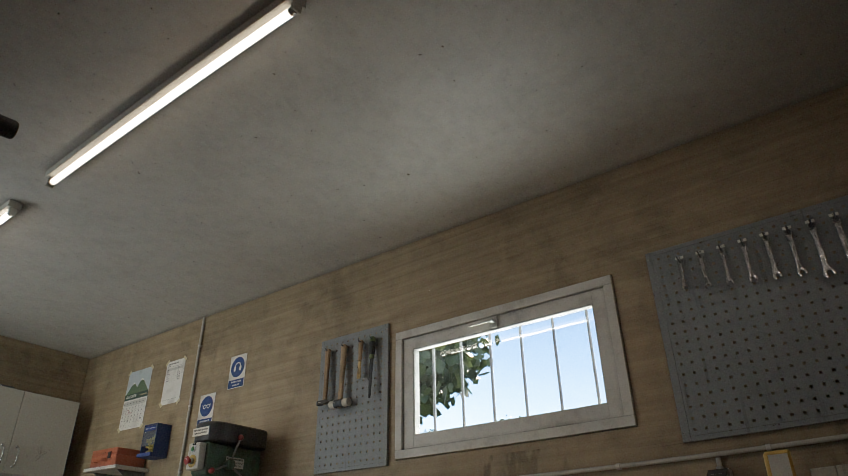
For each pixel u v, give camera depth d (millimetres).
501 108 2244
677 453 2009
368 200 2785
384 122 2303
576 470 2166
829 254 1952
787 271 2011
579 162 2552
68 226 2939
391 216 2914
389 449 2717
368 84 2120
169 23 1857
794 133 2194
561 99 2205
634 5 1832
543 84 2135
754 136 2282
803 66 2062
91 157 2339
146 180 2606
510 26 1901
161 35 1899
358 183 2662
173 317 4016
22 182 2596
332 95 2166
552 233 2659
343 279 3351
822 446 1771
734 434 1914
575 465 2198
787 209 2106
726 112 2277
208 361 3805
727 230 2189
